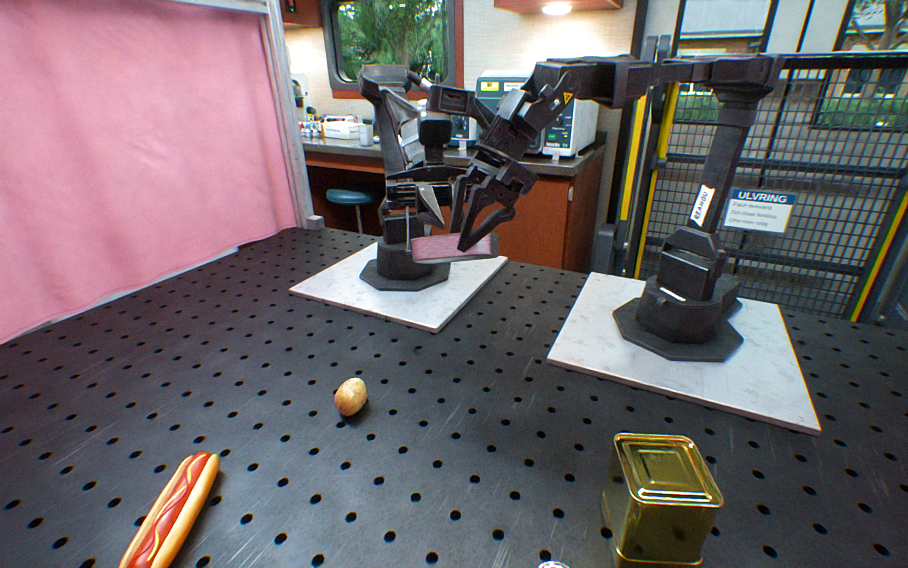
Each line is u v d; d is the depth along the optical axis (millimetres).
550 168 1653
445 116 599
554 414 614
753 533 455
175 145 1002
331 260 1121
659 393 651
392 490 503
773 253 1996
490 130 466
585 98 481
